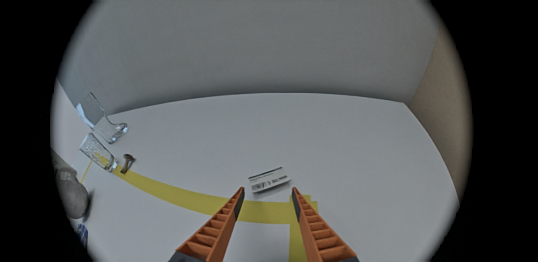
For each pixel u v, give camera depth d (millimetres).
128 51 275
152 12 196
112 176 198
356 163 196
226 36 288
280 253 120
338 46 272
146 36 253
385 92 335
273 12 234
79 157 250
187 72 372
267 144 248
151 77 379
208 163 228
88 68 258
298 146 238
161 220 147
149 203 166
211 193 187
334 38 258
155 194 180
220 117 318
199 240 67
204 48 313
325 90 385
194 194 185
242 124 292
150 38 262
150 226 135
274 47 306
